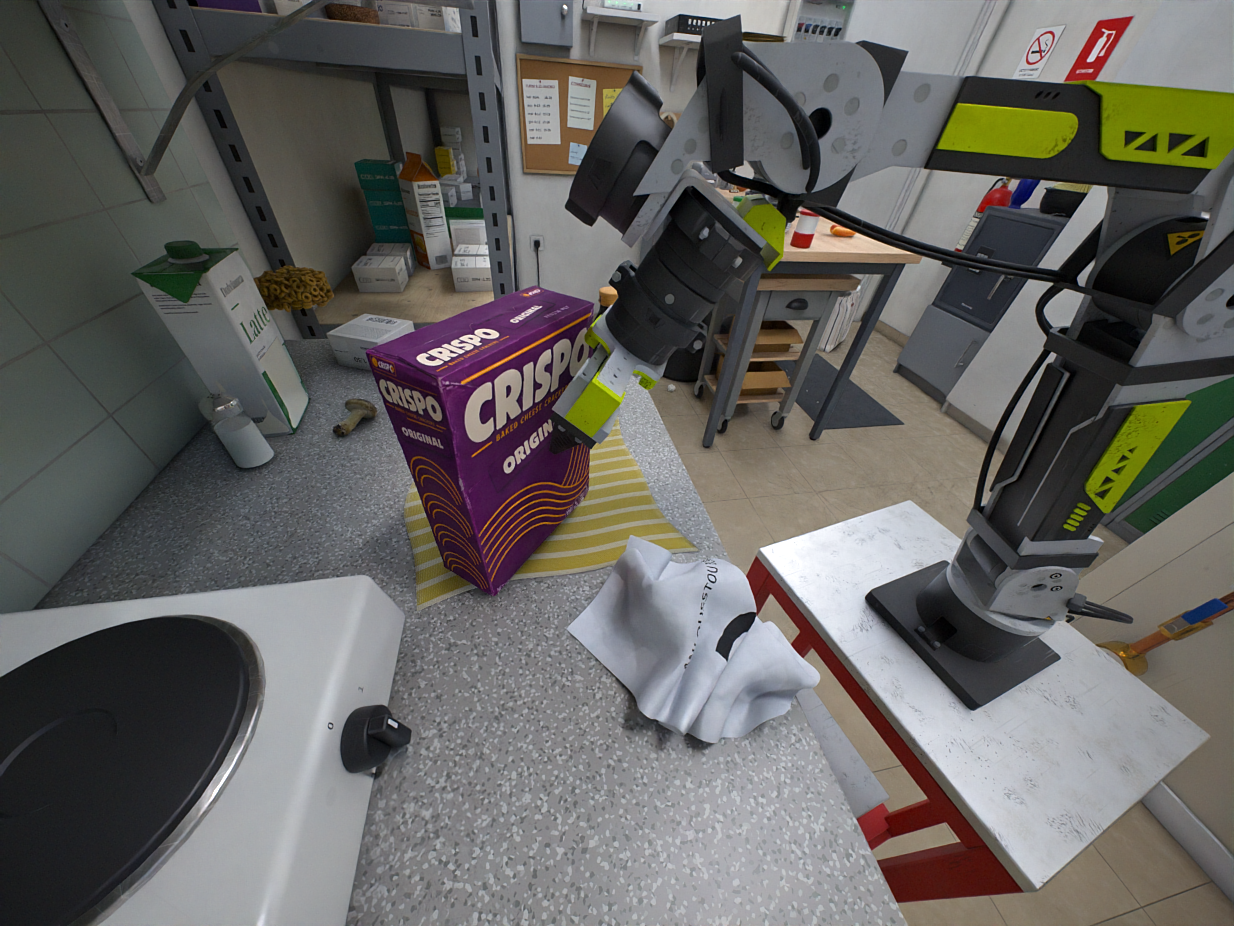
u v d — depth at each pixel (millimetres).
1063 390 300
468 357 238
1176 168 184
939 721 407
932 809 695
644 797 260
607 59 2180
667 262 249
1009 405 334
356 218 1079
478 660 318
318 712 224
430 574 372
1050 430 315
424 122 2040
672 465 510
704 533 430
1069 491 303
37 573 331
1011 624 400
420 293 912
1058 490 307
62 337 363
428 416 242
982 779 372
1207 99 168
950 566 452
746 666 283
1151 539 984
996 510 387
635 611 304
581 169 219
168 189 487
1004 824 348
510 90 2192
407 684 302
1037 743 397
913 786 1026
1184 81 1442
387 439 516
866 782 758
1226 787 897
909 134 192
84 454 374
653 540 417
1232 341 229
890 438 2199
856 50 173
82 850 171
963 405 2292
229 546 383
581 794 260
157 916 165
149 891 170
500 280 768
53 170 365
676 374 2503
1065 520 321
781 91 175
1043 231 1933
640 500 459
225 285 412
